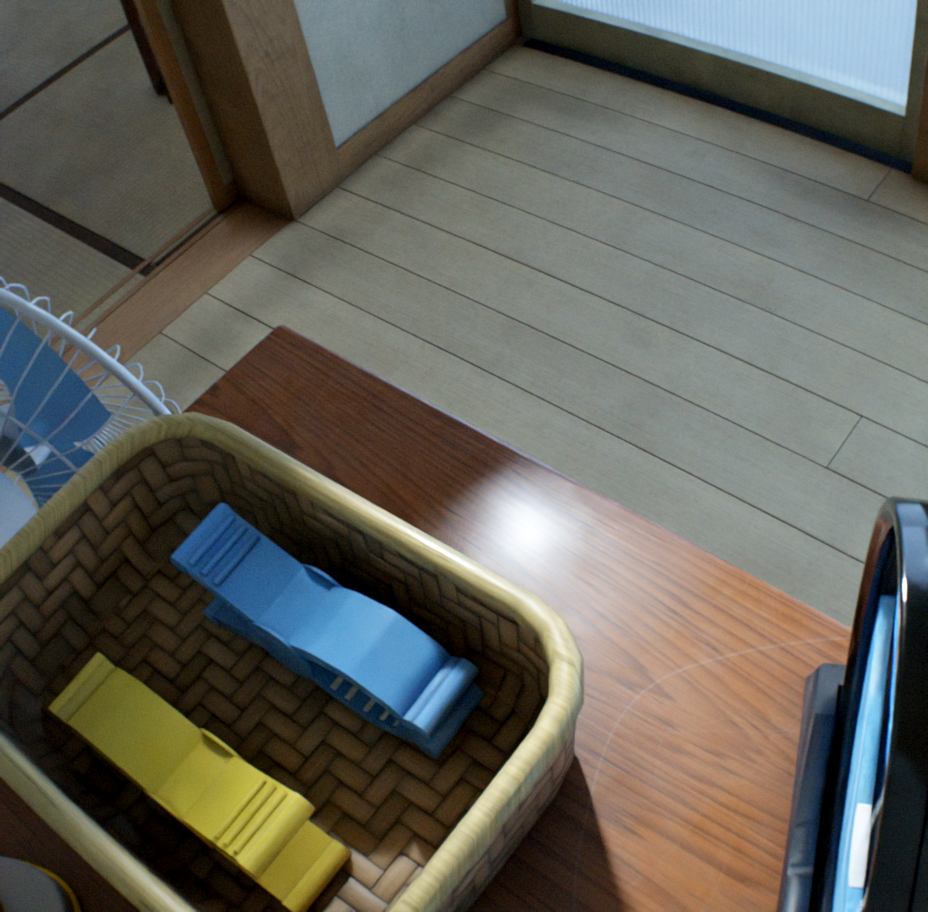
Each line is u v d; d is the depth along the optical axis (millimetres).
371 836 425
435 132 2135
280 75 1833
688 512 1506
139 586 517
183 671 485
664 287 1776
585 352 1717
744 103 2051
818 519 1465
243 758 454
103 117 2392
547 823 426
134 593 515
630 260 1827
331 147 2010
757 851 405
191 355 1849
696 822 417
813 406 1584
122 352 1883
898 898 231
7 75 2626
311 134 1955
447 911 374
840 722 399
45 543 473
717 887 399
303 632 441
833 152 1930
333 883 415
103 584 508
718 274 1777
